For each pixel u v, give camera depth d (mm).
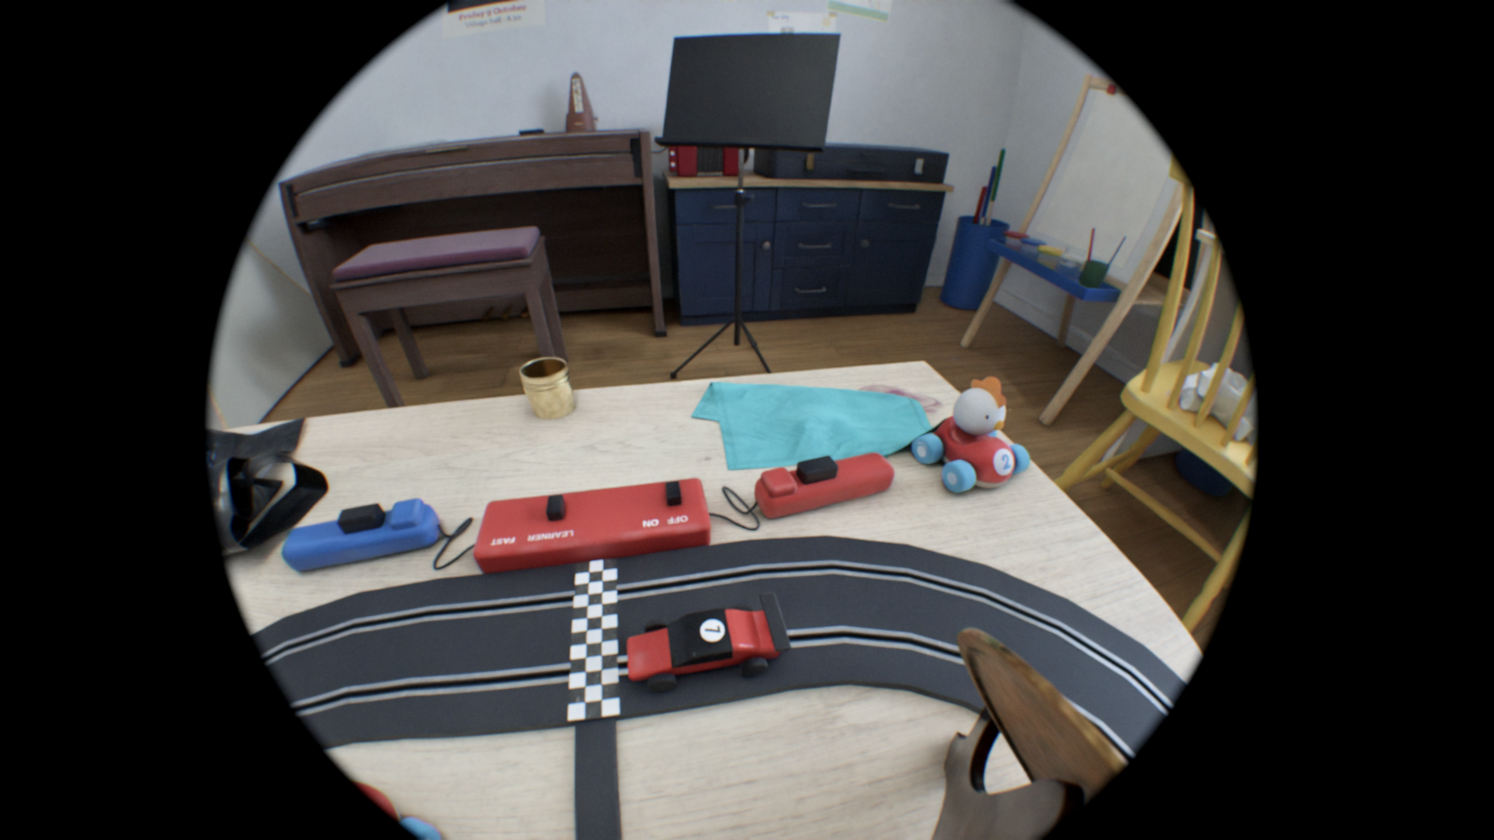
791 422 490
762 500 380
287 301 1671
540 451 462
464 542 363
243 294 1425
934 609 312
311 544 317
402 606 303
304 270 1467
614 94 1746
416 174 1388
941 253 2470
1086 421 1473
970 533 379
